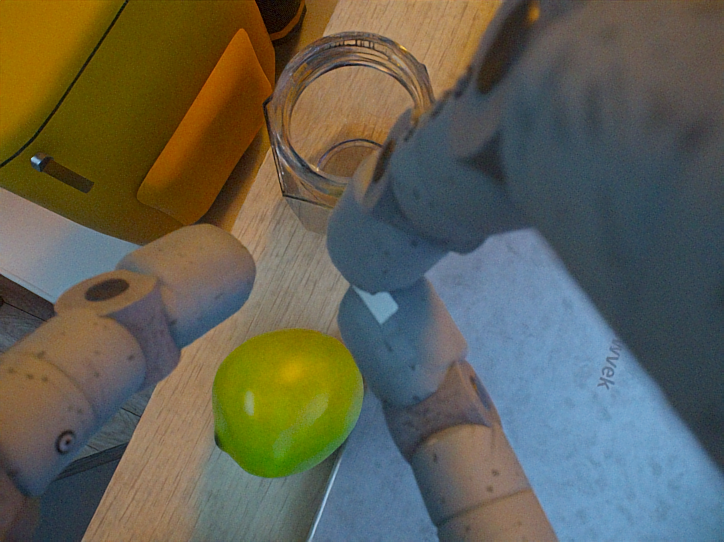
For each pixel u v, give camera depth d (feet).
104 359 0.293
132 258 0.358
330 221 0.349
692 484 0.789
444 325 0.362
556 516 0.789
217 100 1.417
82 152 1.131
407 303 0.357
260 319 0.903
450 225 0.224
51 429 0.257
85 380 0.279
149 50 1.150
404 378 0.348
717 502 0.785
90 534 0.869
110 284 0.339
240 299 0.399
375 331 0.355
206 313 0.370
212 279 0.371
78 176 1.051
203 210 1.695
